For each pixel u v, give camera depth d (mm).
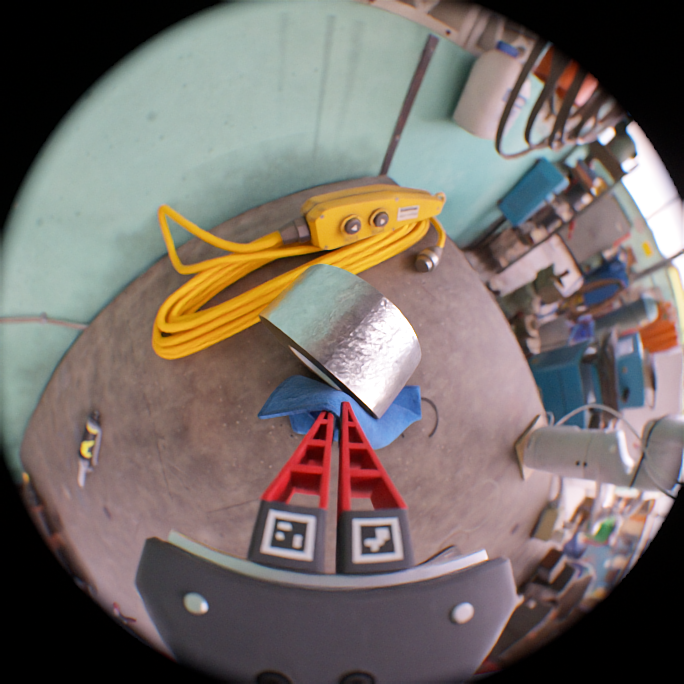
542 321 1675
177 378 229
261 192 315
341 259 272
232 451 221
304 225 224
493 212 1083
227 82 83
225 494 202
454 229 1074
